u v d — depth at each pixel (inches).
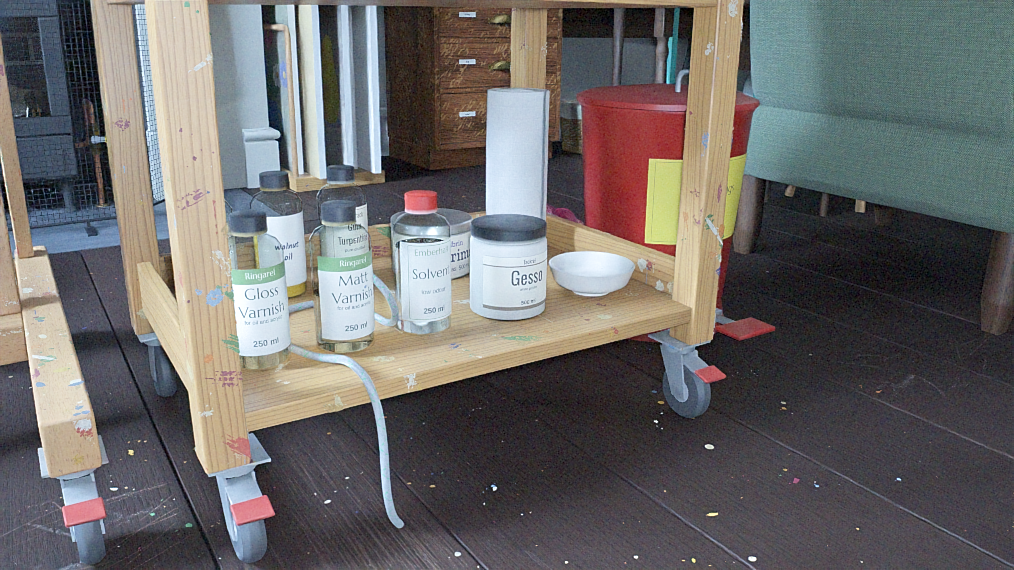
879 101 54.60
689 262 38.27
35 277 41.27
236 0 30.70
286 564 29.20
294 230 38.17
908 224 80.86
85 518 26.86
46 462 26.80
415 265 33.59
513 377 45.01
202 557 29.45
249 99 91.95
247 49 90.31
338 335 32.23
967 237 76.20
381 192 92.28
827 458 36.80
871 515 32.43
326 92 95.01
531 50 47.21
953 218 52.48
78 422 26.94
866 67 54.51
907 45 51.50
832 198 92.43
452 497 33.62
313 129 90.80
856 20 54.12
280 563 29.25
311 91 89.49
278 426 39.21
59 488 33.53
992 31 46.74
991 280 51.18
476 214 48.81
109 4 34.92
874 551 30.16
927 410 41.45
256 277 29.77
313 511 32.45
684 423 40.02
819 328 52.70
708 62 35.26
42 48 75.93
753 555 29.99
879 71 53.78
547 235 48.86
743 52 132.73
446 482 34.71
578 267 42.35
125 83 36.16
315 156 91.59
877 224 80.63
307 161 94.22
